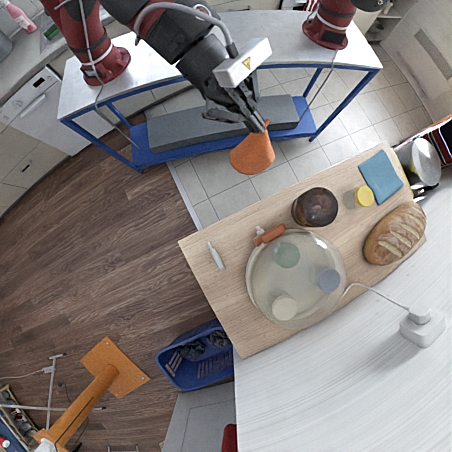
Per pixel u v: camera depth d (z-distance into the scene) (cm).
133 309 138.3
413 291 39.5
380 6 25.5
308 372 36.8
